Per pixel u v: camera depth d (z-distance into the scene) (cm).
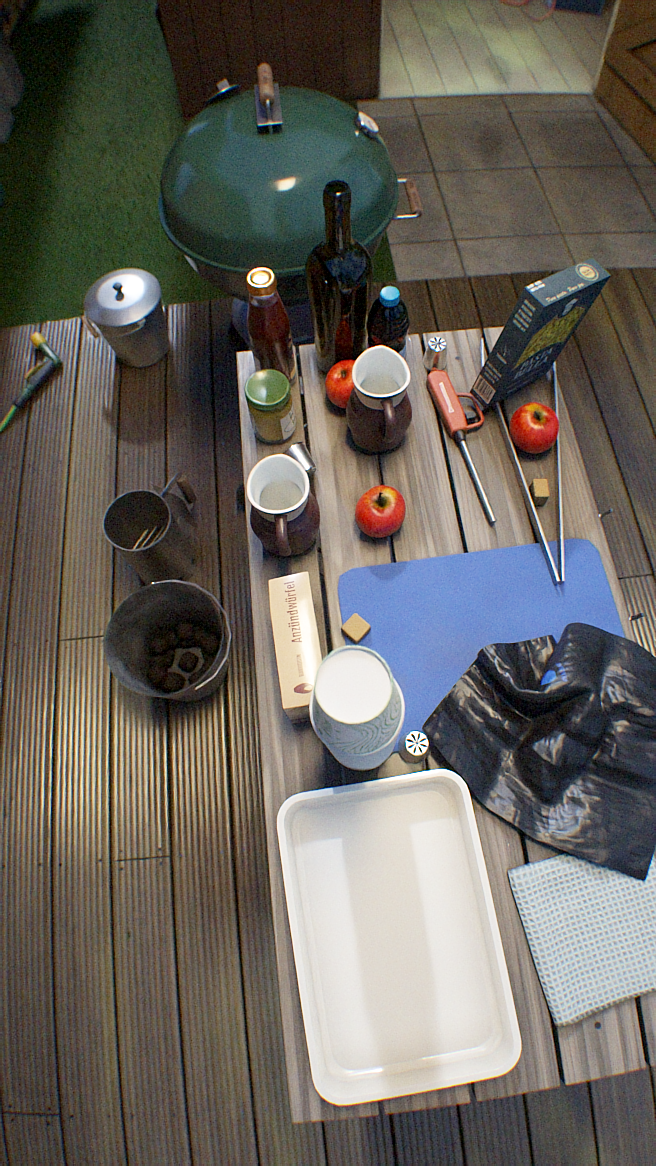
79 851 145.9
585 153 238.5
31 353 203.0
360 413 79.9
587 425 187.9
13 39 290.2
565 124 246.3
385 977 63.5
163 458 186.2
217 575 171.9
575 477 85.6
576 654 70.9
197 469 184.8
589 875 66.5
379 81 244.7
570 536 82.3
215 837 147.1
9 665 163.4
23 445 189.4
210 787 151.2
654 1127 120.5
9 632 166.8
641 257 215.4
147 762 153.8
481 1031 61.3
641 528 174.8
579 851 66.1
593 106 252.4
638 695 72.4
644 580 169.0
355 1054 60.7
